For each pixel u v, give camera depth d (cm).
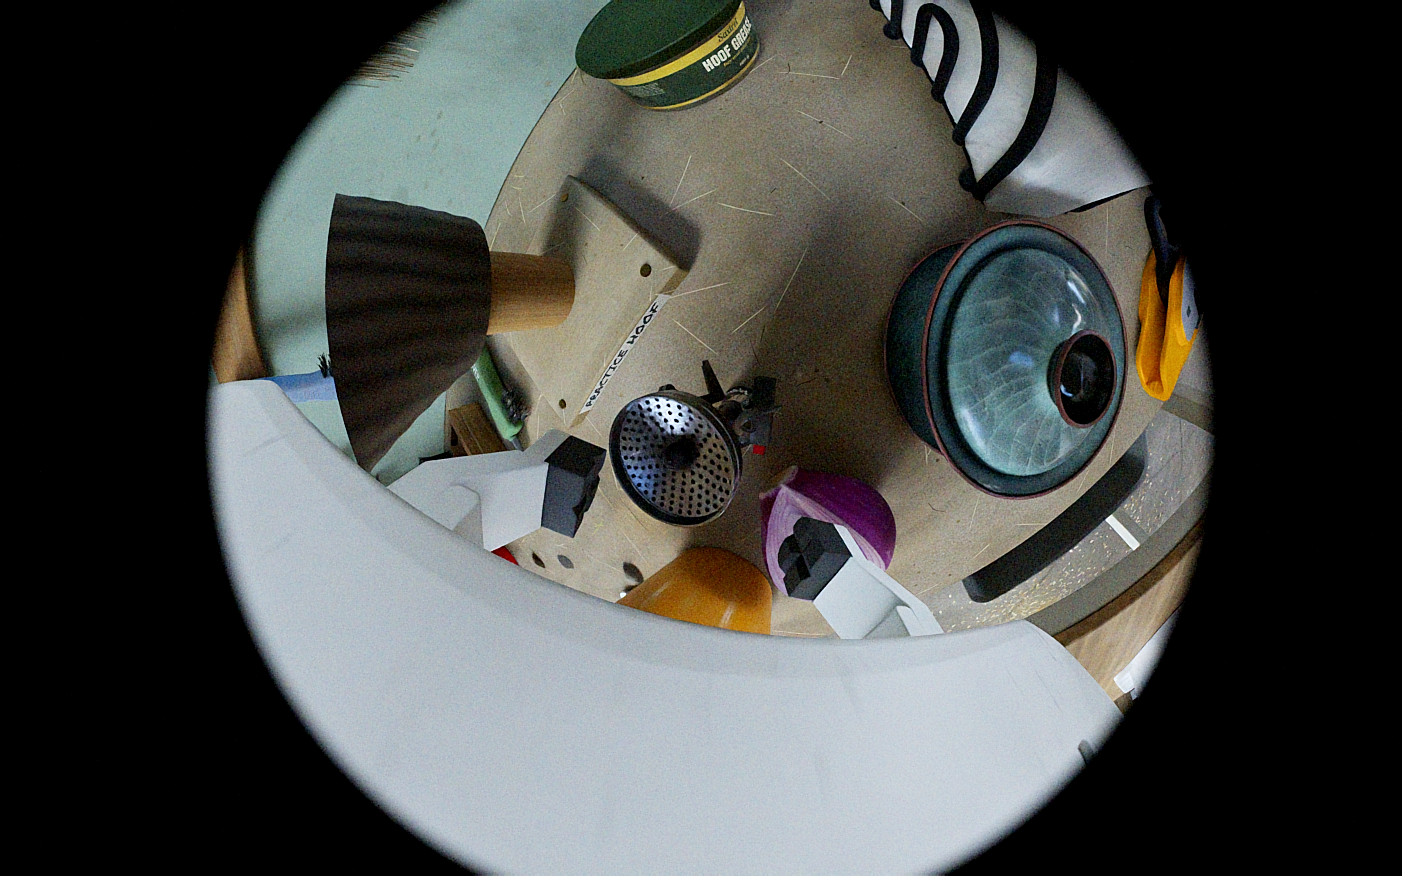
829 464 16.3
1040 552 16.2
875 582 5.7
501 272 12.1
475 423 28.6
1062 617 9.9
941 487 13.8
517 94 11.4
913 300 10.8
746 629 14.6
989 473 7.8
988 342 6.0
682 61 7.7
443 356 8.6
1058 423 5.1
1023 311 5.1
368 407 5.2
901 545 15.8
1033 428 5.7
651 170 14.3
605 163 15.1
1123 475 10.3
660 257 14.4
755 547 20.2
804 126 10.3
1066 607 10.2
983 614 91.5
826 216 12.0
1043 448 5.7
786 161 11.6
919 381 12.0
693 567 18.6
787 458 17.2
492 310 12.4
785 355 15.4
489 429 29.7
